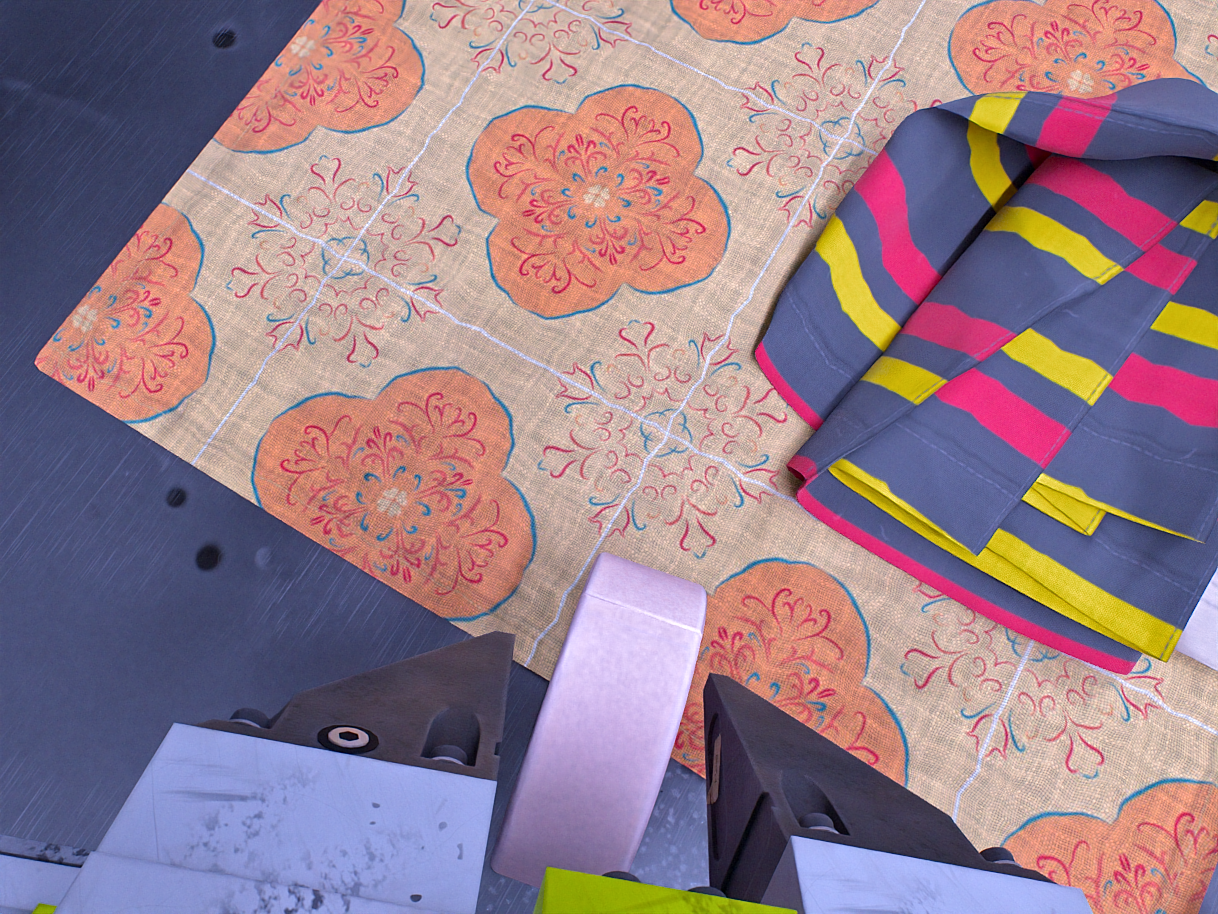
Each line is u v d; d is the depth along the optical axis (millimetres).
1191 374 262
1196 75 323
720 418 291
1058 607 262
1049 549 265
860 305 297
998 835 255
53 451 295
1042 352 271
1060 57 326
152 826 106
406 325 303
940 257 302
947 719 264
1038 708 264
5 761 269
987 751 261
